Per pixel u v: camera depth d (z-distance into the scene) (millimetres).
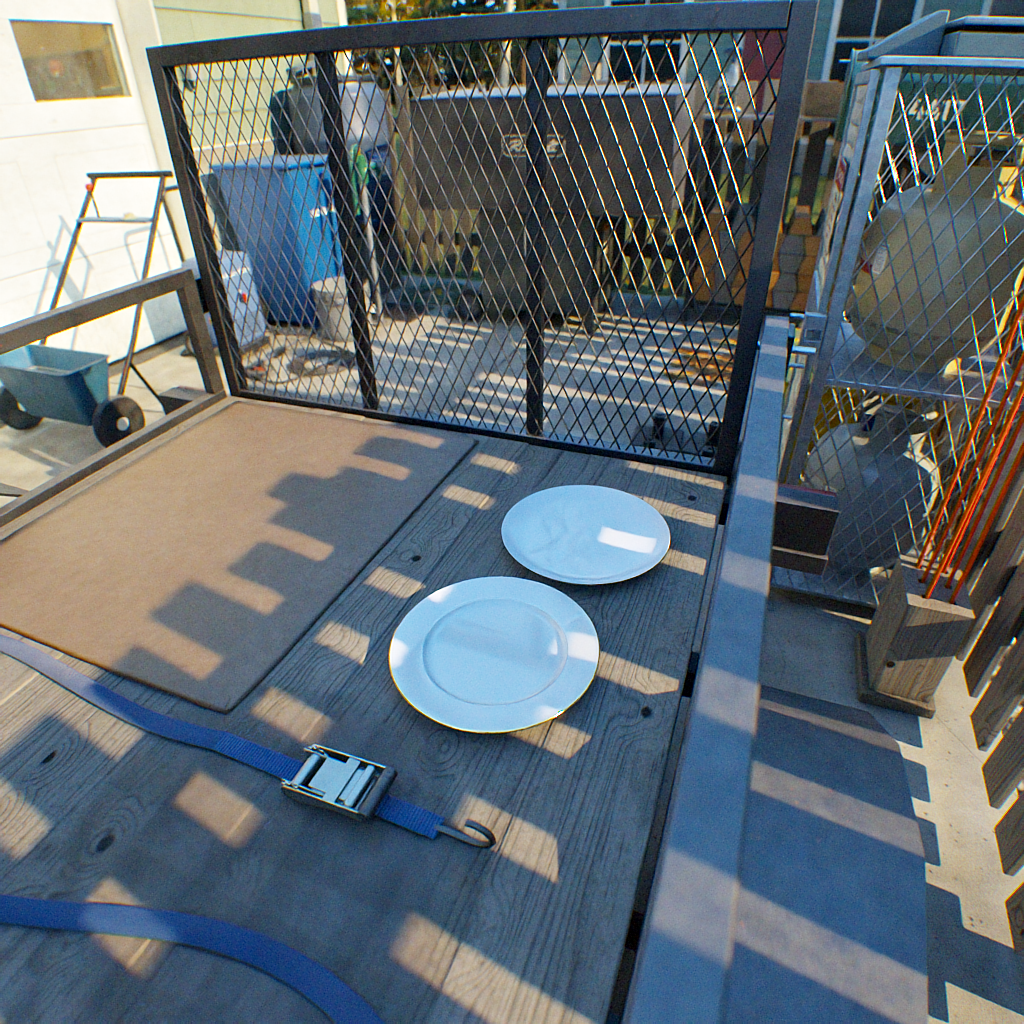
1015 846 974
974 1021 862
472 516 1089
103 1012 497
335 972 524
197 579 958
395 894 578
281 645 839
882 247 1223
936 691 1367
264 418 1422
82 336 3010
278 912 566
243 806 651
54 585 951
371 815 612
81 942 539
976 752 1236
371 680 795
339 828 630
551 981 515
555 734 720
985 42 951
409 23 983
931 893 1017
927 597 1212
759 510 547
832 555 1570
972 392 1215
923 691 1294
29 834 625
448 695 750
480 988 511
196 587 942
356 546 1015
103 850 611
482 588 905
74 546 1033
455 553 1008
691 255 3325
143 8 2760
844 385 1273
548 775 677
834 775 591
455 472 1211
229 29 3192
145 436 1365
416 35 988
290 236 3248
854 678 1407
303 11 3634
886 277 1230
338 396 2770
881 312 1260
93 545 1035
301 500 1135
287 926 553
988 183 1101
